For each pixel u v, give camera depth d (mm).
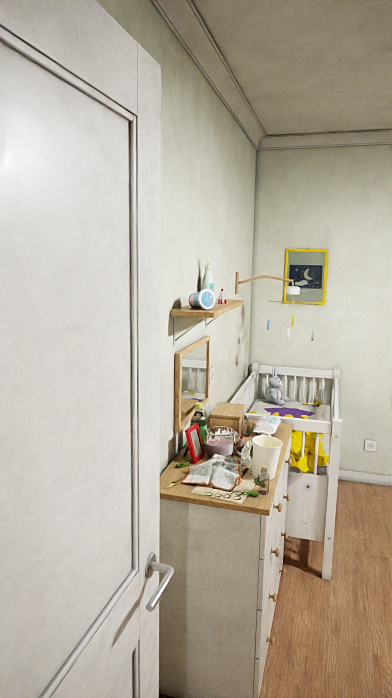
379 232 3394
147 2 1487
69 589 768
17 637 648
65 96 667
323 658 2058
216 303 2193
